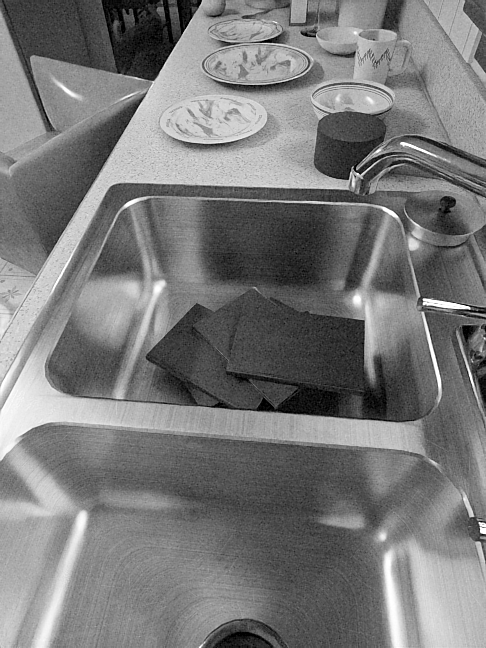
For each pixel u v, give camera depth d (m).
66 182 1.255
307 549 0.497
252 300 0.689
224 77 0.935
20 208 1.179
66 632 0.451
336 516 0.502
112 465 0.471
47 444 0.430
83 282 0.542
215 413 0.414
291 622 0.452
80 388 0.535
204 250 0.732
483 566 0.324
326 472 0.428
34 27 2.041
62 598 0.468
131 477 0.490
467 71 0.713
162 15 4.611
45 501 0.463
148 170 0.722
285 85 0.947
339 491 0.458
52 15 2.187
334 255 0.711
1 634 0.398
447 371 0.438
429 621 0.398
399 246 0.597
